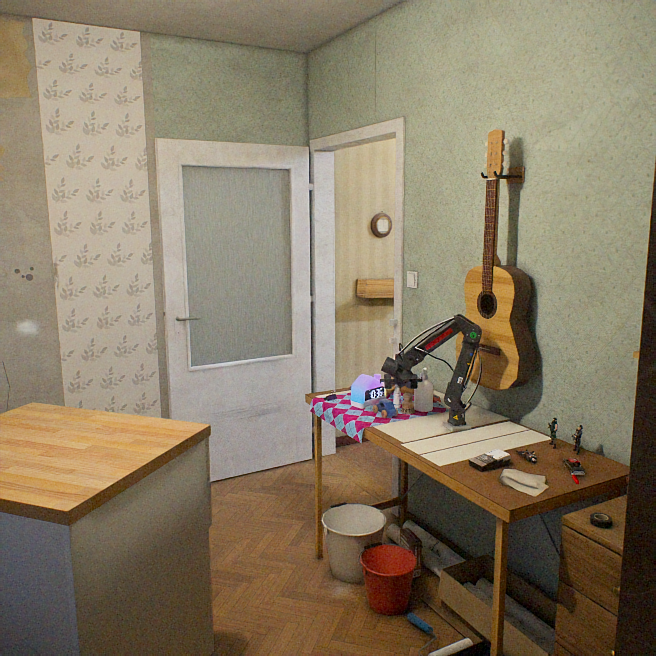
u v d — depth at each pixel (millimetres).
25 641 1556
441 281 2823
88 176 3320
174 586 1877
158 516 1778
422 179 2882
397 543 3007
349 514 2912
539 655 2068
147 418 2093
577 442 2091
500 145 2262
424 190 2876
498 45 2385
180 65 3458
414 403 2575
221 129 3621
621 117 1948
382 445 2262
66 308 3367
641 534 297
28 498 1498
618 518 1727
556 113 2170
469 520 2794
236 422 3784
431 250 2869
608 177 2008
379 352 4395
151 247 3533
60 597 1487
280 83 3749
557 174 2189
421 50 2806
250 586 2698
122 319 3517
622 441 2048
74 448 1823
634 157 1920
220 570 2822
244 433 3823
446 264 2780
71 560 1454
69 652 1508
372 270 4263
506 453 2008
